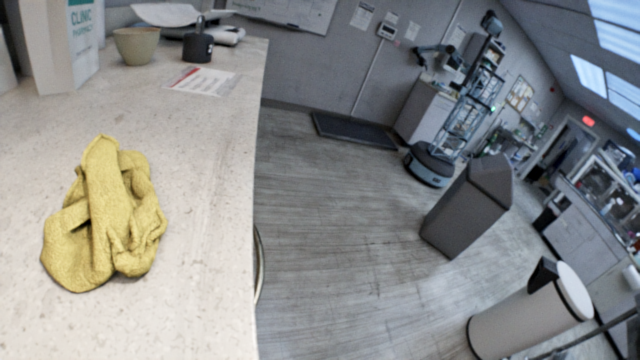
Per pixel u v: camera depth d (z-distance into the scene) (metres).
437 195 2.217
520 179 4.656
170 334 0.084
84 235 0.088
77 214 0.084
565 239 2.088
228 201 0.167
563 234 2.122
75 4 0.135
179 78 0.312
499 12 2.064
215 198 0.164
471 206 1.287
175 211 0.141
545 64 2.765
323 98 2.588
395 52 2.344
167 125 0.211
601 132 2.704
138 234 0.103
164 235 0.124
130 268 0.088
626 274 1.121
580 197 1.937
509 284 1.490
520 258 1.859
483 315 1.016
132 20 0.530
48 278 0.063
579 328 1.233
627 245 1.271
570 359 0.611
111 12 0.398
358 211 1.604
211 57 0.426
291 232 1.263
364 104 2.769
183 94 0.276
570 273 0.681
